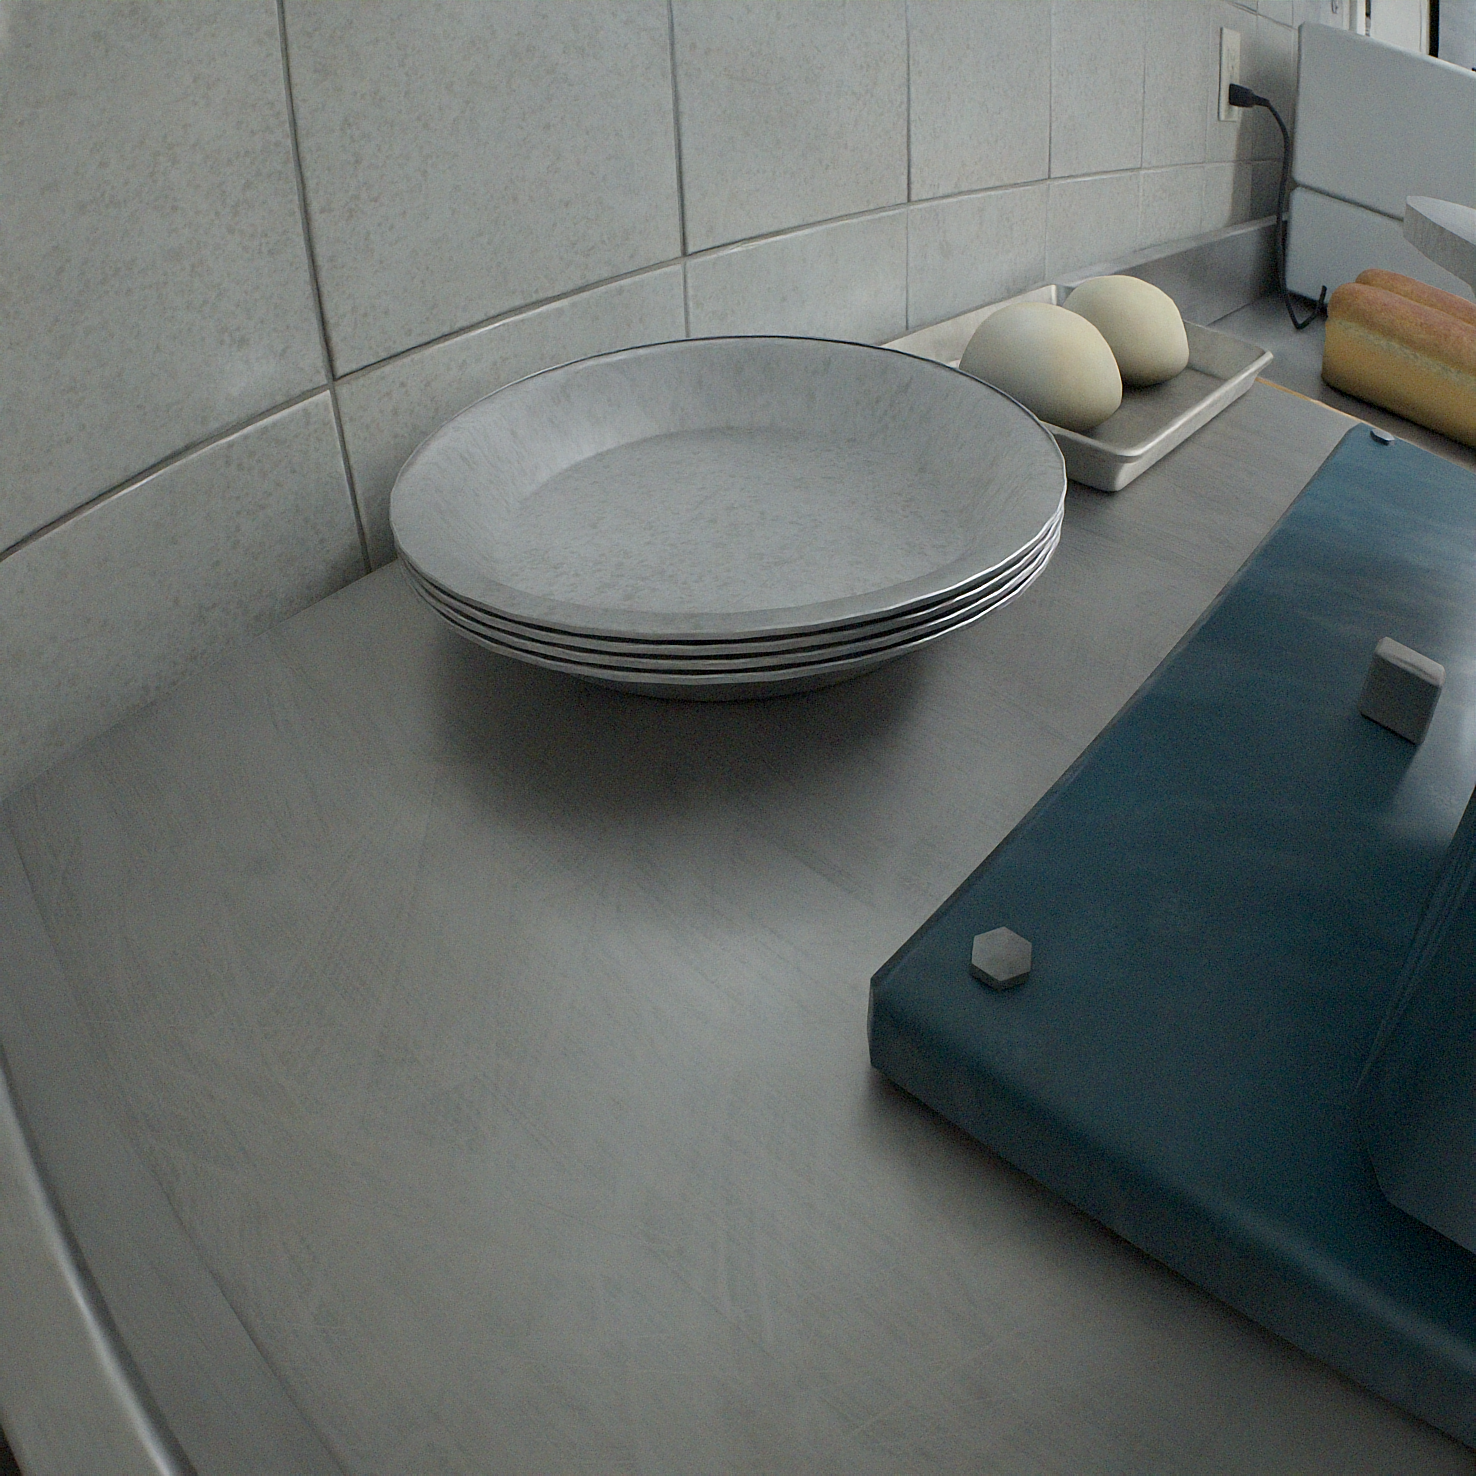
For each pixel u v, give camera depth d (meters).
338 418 0.392
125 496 0.330
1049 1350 0.170
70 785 0.310
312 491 0.395
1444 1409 0.129
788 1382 0.170
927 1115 0.214
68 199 0.260
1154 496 0.431
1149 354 0.508
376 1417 0.162
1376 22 1.949
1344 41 0.848
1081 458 0.425
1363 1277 0.143
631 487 0.412
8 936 0.169
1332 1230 0.150
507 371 0.445
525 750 0.313
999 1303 0.179
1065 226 0.761
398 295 0.386
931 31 0.547
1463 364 0.720
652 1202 0.201
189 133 0.284
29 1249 0.086
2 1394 0.071
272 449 0.373
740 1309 0.182
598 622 0.279
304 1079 0.223
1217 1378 0.159
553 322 0.452
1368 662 0.280
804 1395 0.168
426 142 0.361
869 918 0.257
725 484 0.409
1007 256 0.713
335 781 0.305
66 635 0.330
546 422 0.428
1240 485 0.443
